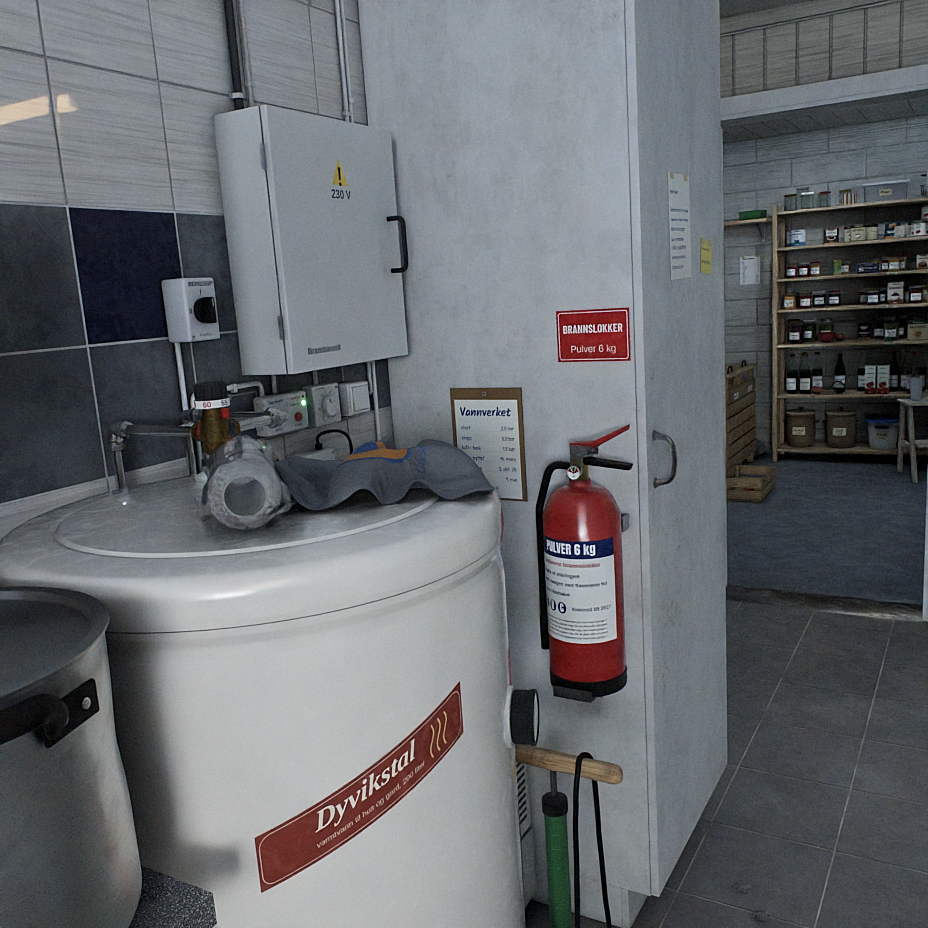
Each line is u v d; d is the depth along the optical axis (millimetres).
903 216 6216
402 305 1807
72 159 1280
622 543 1779
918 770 2495
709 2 1968
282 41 1646
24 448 1233
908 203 6092
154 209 1410
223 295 1544
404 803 884
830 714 2841
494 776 998
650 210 1680
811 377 6731
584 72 1628
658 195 1717
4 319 1200
